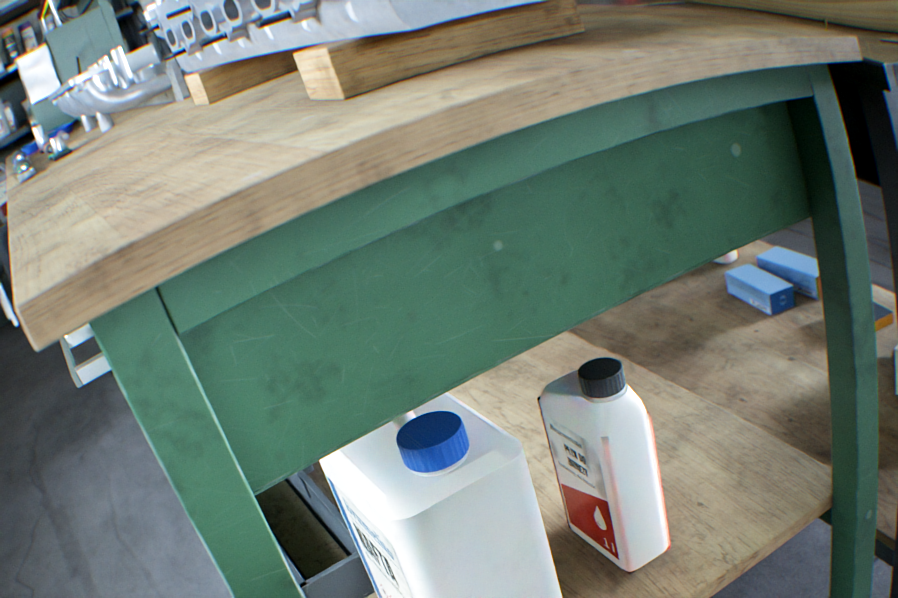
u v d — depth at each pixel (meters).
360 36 0.525
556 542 0.943
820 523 1.337
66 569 1.926
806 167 0.635
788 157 0.631
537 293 0.591
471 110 0.433
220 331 0.506
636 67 0.459
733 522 0.882
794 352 1.374
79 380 0.659
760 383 1.334
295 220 0.454
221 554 0.530
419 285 0.549
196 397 0.477
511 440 0.692
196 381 0.473
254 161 0.452
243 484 0.515
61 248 0.451
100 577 1.853
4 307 3.835
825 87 0.562
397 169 0.434
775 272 1.556
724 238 0.641
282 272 0.465
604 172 0.567
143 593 1.755
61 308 0.391
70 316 0.395
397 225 0.481
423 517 0.668
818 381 1.293
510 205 0.549
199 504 0.508
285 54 0.862
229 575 0.540
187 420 0.481
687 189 0.603
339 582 0.942
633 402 0.767
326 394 0.557
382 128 0.421
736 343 1.445
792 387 1.301
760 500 0.894
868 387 0.752
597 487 0.828
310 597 0.934
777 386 1.314
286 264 0.464
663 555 0.878
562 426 0.828
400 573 0.729
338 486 0.783
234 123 0.630
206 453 0.496
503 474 0.684
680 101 0.517
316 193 0.422
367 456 0.728
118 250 0.391
